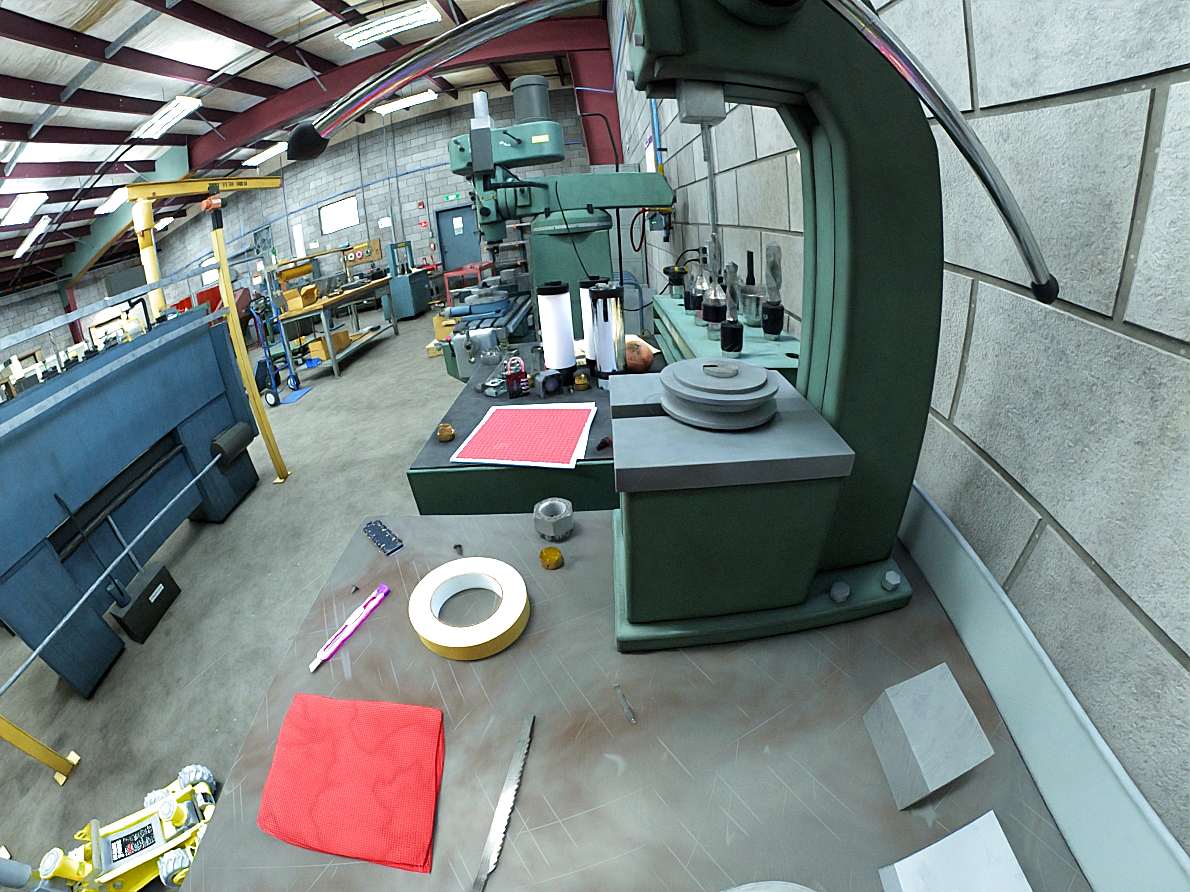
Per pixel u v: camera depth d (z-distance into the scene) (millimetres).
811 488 302
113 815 495
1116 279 133
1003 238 257
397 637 411
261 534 2001
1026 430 275
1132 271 118
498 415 772
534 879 195
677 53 187
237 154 6405
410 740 297
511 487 647
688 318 837
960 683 256
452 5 3270
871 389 300
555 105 7421
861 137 202
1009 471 305
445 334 4572
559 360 845
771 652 357
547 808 251
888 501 354
